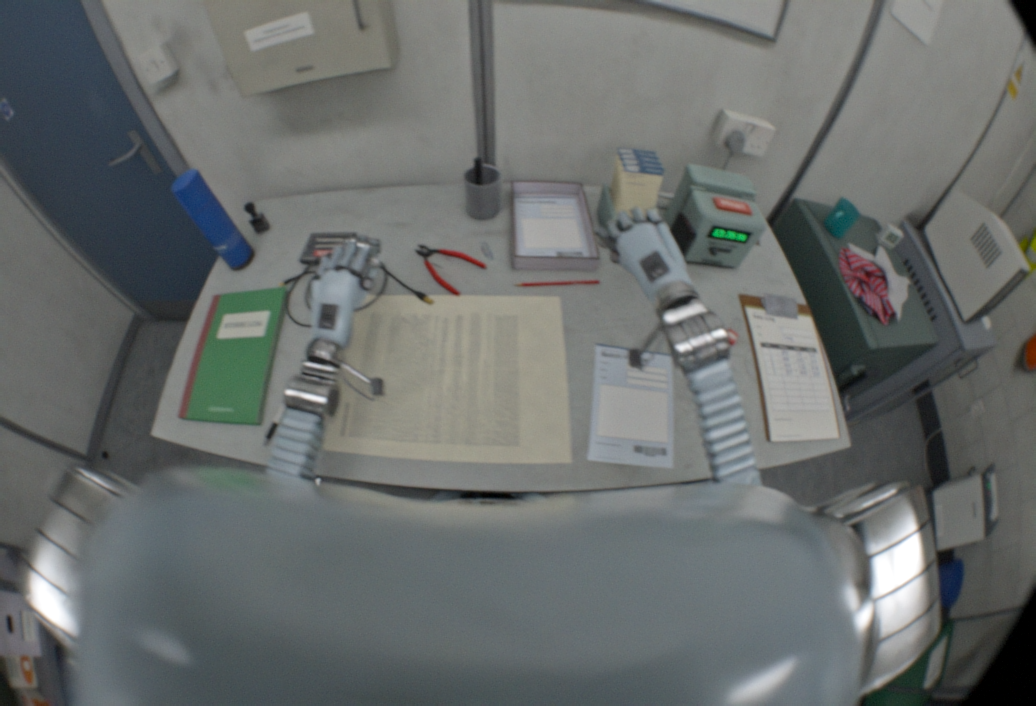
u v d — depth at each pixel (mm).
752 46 475
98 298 1330
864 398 887
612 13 498
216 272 777
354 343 652
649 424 543
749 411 533
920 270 612
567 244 745
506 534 62
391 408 585
